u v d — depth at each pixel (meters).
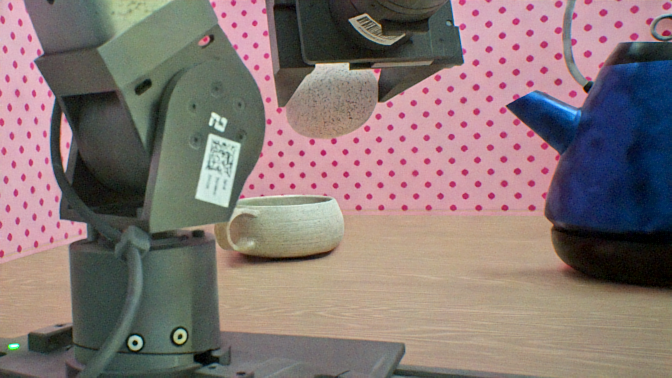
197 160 0.335
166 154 0.326
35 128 1.007
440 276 0.756
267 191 1.266
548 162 1.115
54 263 0.923
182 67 0.339
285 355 0.406
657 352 0.517
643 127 0.678
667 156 0.665
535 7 1.105
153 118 0.331
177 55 0.337
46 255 0.982
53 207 1.040
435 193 1.172
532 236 0.958
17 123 0.975
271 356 0.371
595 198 0.691
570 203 0.711
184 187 0.331
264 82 1.252
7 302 0.735
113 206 0.381
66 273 0.858
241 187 0.349
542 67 1.108
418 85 1.167
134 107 0.325
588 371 0.484
